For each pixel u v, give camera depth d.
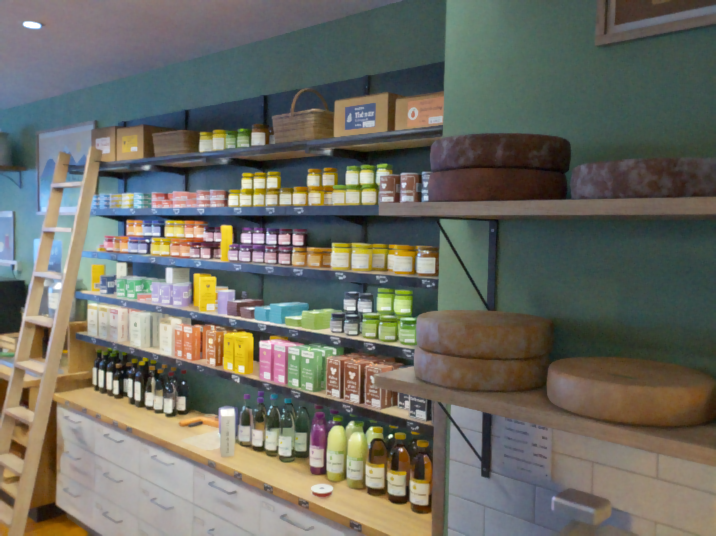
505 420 1.830
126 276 4.162
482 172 1.479
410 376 1.660
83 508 4.047
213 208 3.283
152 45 3.610
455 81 1.928
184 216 3.932
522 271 1.796
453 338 1.530
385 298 2.694
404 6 2.814
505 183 1.466
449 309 1.960
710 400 1.300
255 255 3.113
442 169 1.568
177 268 3.802
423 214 1.563
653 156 1.562
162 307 3.621
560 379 1.375
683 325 1.527
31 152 5.435
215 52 3.718
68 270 3.762
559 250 1.724
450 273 1.955
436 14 2.704
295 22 3.148
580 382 1.327
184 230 3.663
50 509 4.334
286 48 3.323
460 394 1.498
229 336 3.258
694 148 1.503
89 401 4.091
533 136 1.468
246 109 3.537
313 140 2.669
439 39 2.697
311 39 3.200
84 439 4.023
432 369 1.568
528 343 1.519
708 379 1.349
